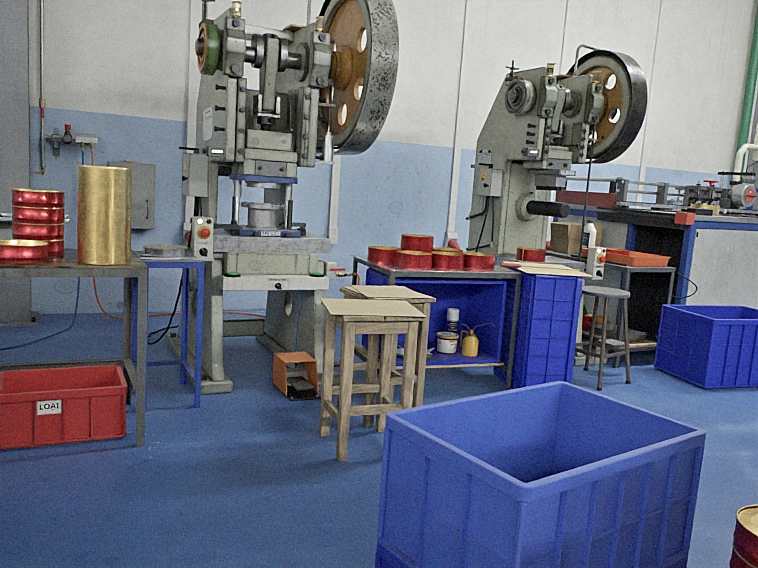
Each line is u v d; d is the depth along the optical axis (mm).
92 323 4176
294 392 3094
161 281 4627
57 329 3970
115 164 4230
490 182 3971
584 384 3581
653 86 6269
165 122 4469
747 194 4913
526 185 4062
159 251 2789
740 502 2286
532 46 5636
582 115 3856
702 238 4094
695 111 6591
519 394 1725
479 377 3576
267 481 2199
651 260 3978
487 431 1675
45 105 4148
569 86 3950
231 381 3058
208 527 1892
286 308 3675
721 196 5079
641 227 4476
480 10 5365
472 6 5303
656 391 3543
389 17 3002
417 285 3568
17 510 1912
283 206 3256
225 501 2047
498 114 4033
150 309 4626
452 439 1606
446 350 3398
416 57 5188
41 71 4061
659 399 3405
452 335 3412
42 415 2331
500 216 4022
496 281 3298
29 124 4117
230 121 3018
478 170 4224
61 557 1701
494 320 3400
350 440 2593
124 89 4327
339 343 4103
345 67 3237
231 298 4863
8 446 2286
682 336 3808
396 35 2999
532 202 3991
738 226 4223
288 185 3291
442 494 1357
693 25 6392
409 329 2400
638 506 1415
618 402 1684
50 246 2380
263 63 3139
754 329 3676
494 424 1686
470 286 3644
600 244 4709
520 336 3323
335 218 5091
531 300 3201
